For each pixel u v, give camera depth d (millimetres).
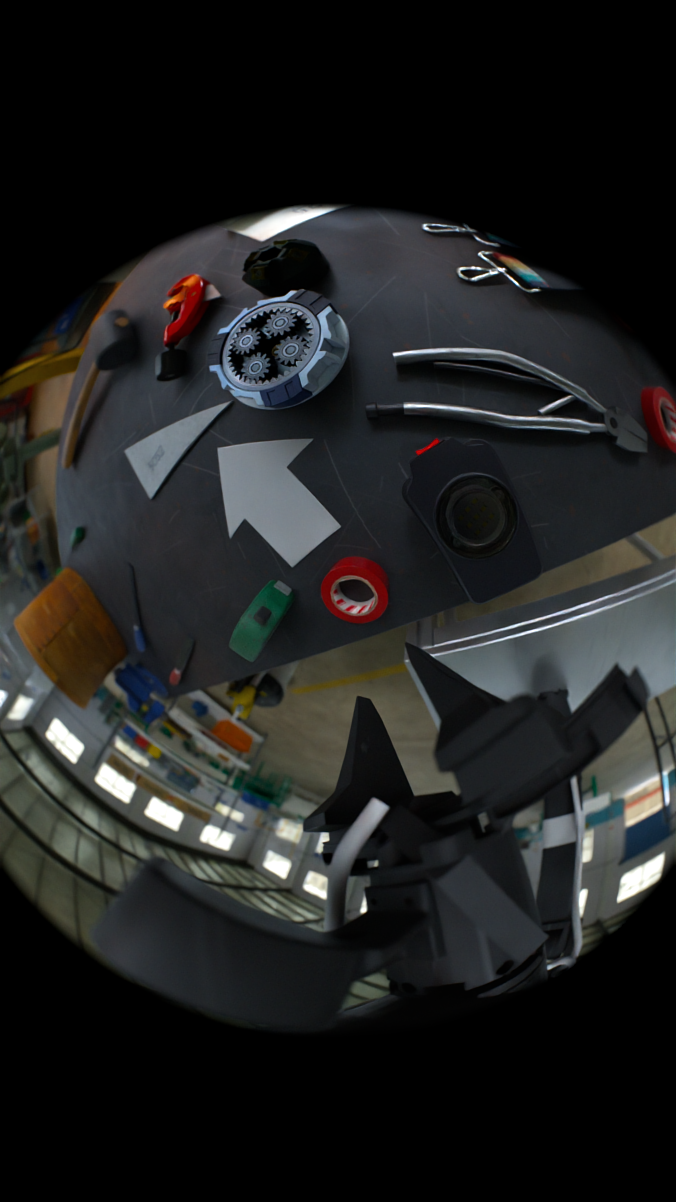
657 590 105
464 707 65
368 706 144
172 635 420
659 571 107
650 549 298
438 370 94
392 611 240
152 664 598
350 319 77
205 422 150
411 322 70
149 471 192
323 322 65
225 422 152
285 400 107
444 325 65
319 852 14921
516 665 252
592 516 111
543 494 123
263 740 3183
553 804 146
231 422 152
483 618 279
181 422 151
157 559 289
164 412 145
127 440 169
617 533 104
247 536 228
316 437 152
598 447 73
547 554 151
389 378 108
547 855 104
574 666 221
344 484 173
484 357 69
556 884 64
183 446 169
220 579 278
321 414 138
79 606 422
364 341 90
